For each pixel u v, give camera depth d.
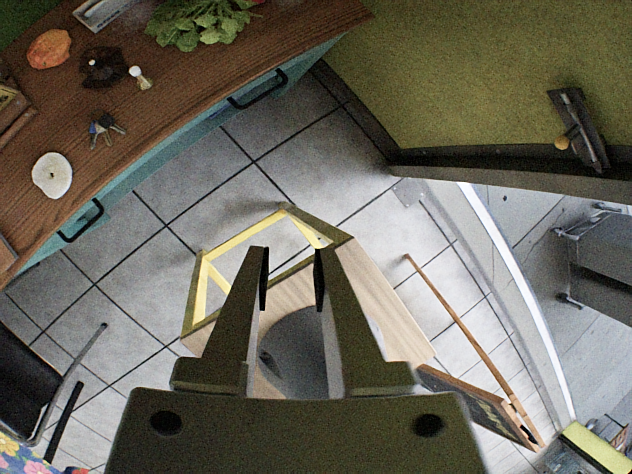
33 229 0.471
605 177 0.490
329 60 1.160
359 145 1.377
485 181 0.881
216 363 0.081
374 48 0.889
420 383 1.185
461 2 0.506
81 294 1.258
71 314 1.262
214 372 0.078
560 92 0.471
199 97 0.491
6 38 0.357
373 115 1.276
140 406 0.058
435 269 1.576
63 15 0.392
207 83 0.488
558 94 0.479
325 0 0.490
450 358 1.730
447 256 1.576
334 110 1.325
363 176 1.408
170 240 1.300
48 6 0.368
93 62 0.390
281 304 0.650
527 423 0.722
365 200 1.432
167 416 0.056
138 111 0.475
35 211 0.466
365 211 1.442
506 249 1.649
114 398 1.380
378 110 1.211
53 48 0.385
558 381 2.107
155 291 1.327
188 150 1.243
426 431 0.056
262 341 0.649
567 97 0.456
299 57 0.598
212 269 1.223
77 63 0.428
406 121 1.118
